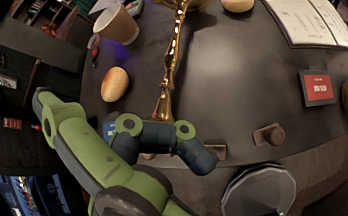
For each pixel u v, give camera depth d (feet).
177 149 0.271
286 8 0.622
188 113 0.851
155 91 0.950
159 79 0.952
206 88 0.833
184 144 0.248
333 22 0.375
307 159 2.520
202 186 3.556
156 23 1.055
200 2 0.774
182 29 0.952
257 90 0.726
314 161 2.381
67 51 1.291
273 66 0.700
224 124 0.770
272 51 0.708
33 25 1.851
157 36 1.022
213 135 0.783
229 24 0.831
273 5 0.667
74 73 1.465
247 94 0.745
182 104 0.871
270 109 0.685
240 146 0.721
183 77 0.893
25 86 1.179
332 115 0.481
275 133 0.467
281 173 2.177
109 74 0.887
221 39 0.838
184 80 0.888
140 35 1.094
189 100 0.860
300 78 0.589
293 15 0.599
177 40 0.757
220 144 0.762
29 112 2.425
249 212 2.241
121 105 1.044
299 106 0.612
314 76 0.532
